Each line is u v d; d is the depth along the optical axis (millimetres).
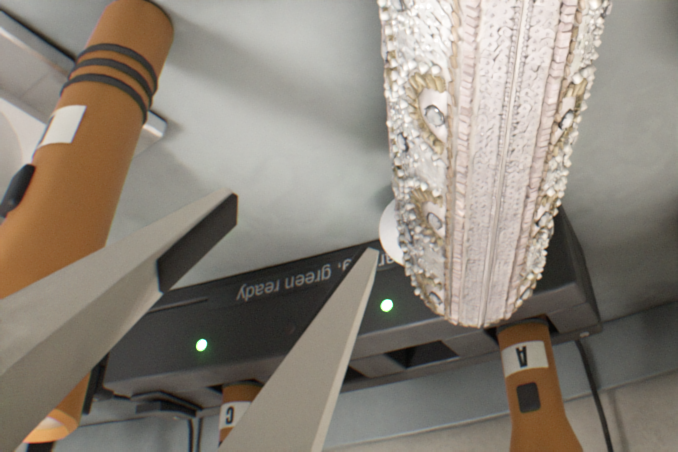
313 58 267
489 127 153
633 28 290
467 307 223
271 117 287
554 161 180
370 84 284
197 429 538
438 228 190
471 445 497
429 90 154
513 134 156
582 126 333
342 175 327
